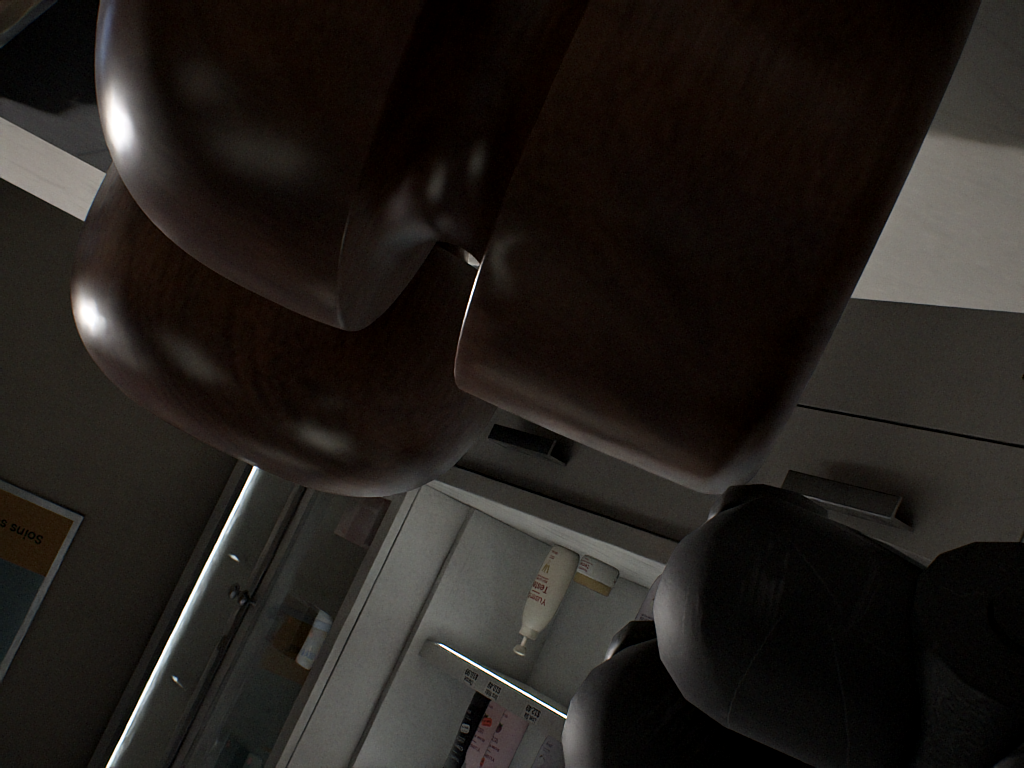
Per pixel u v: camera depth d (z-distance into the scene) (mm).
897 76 119
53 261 3658
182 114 126
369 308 148
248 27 122
